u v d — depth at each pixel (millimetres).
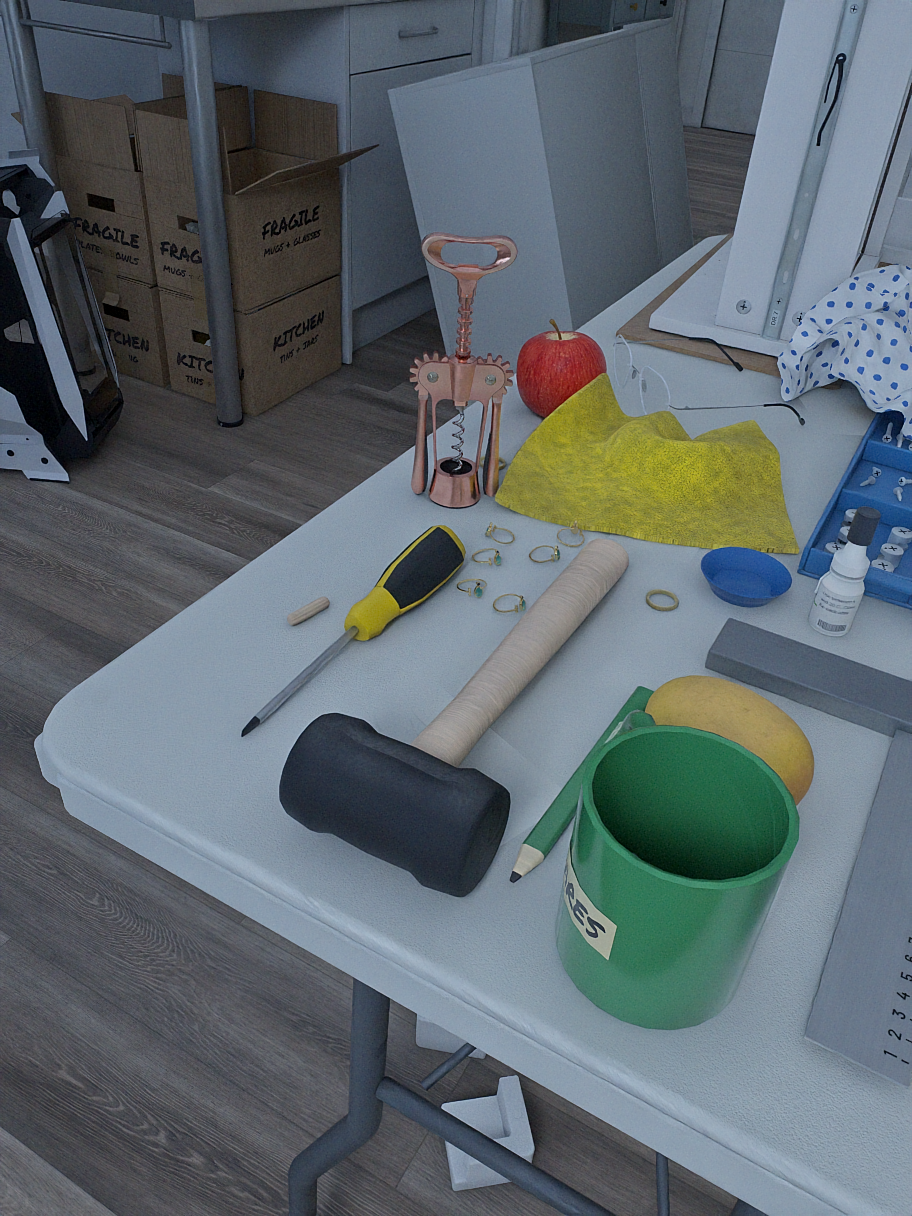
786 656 573
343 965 448
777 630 616
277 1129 1067
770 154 885
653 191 2770
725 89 5766
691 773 409
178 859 478
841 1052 383
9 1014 1154
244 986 1201
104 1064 1113
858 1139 363
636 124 2617
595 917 371
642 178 2683
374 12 2318
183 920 1271
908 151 1147
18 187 2027
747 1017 401
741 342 976
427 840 409
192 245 2265
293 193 2293
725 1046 390
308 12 2269
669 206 2916
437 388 670
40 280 1915
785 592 651
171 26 2471
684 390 909
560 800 480
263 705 533
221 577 1888
